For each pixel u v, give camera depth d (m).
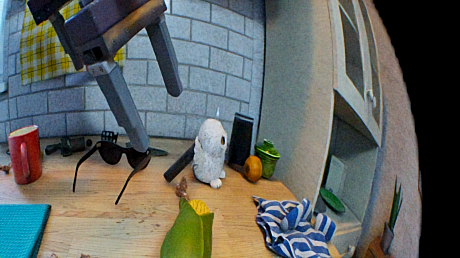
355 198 0.522
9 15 0.474
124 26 0.153
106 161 0.501
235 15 0.520
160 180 0.448
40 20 0.226
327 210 0.545
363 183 0.449
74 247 0.274
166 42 0.217
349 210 0.562
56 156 0.547
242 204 0.387
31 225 0.286
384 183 0.375
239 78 0.627
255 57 0.588
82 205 0.357
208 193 0.415
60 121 0.679
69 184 0.416
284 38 0.422
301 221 0.306
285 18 0.380
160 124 0.701
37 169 0.419
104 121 0.692
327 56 0.248
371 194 0.544
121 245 0.284
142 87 0.646
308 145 0.409
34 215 0.306
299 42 0.353
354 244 0.505
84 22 0.134
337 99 0.310
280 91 0.515
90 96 0.651
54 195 0.379
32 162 0.400
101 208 0.353
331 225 0.260
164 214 0.347
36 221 0.293
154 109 0.679
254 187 0.456
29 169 0.399
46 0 0.205
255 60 0.593
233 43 0.570
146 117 0.691
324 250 0.251
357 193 0.504
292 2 0.310
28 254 0.229
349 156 0.557
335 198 0.603
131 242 0.290
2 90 0.575
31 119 0.666
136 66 0.616
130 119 0.205
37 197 0.370
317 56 0.291
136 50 0.593
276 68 0.512
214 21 0.540
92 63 0.169
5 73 0.578
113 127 0.700
